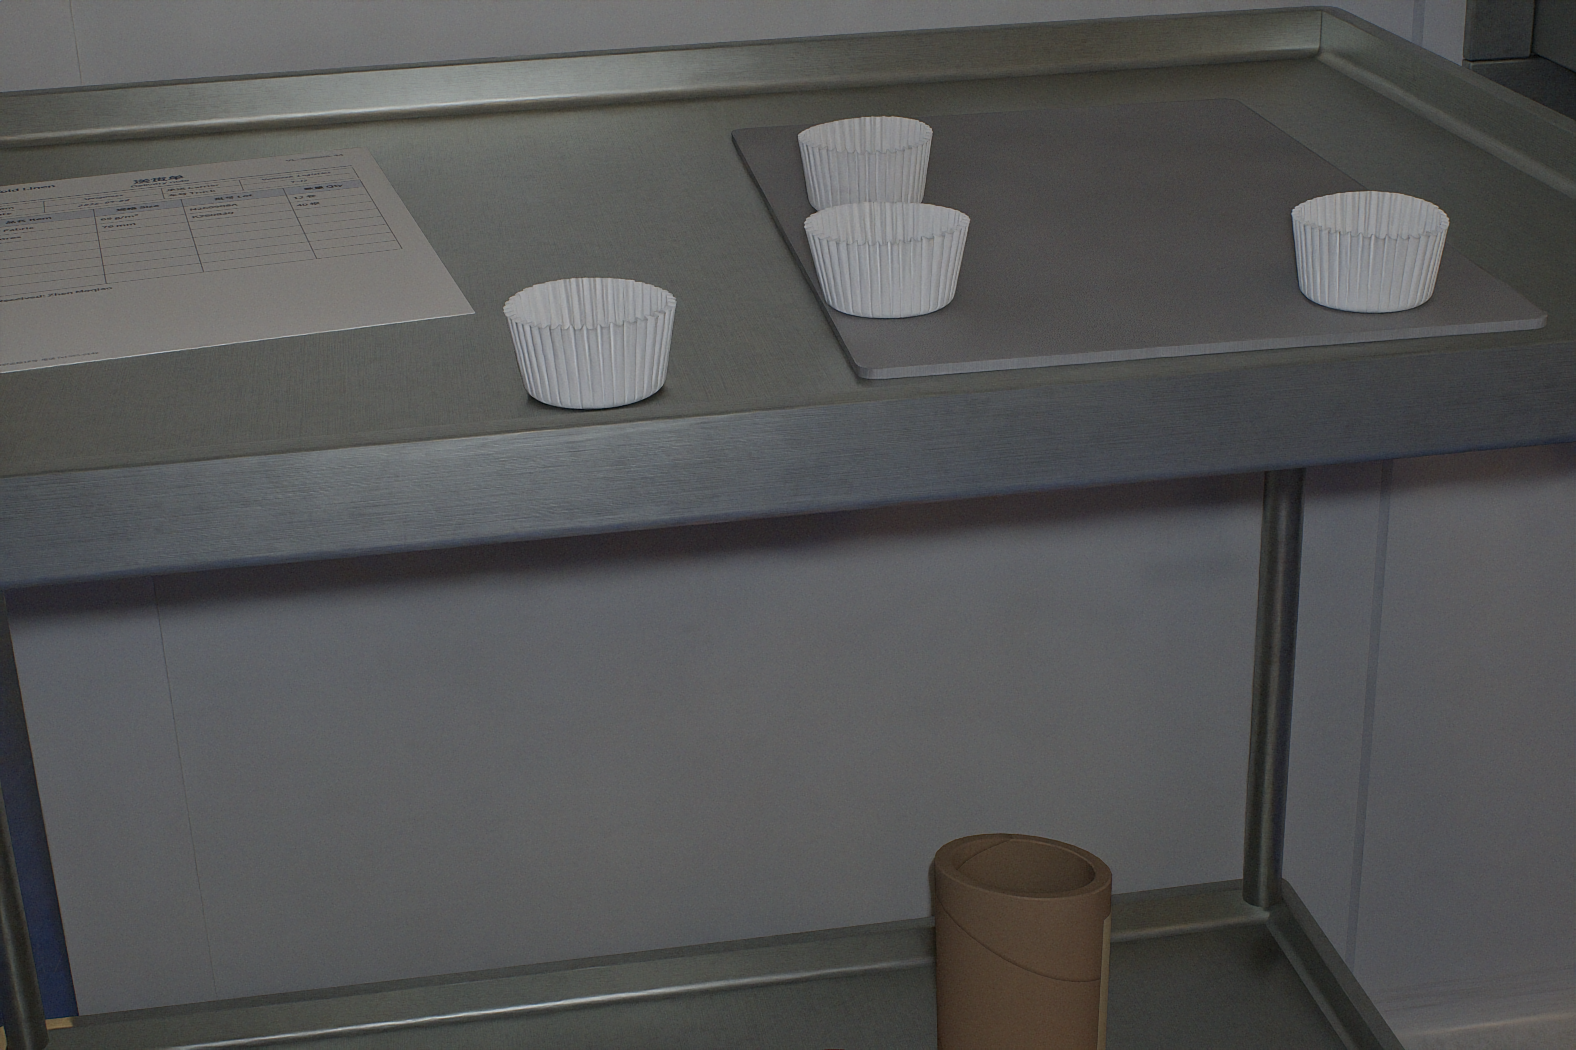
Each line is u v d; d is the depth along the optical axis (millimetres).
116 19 1261
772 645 1464
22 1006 1398
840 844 1527
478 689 1446
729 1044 1447
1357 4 1363
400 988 1468
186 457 726
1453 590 1524
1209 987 1487
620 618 1442
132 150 1210
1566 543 1524
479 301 951
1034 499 1453
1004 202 1049
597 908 1518
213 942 1485
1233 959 1515
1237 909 1552
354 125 1244
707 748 1485
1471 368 787
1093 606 1488
